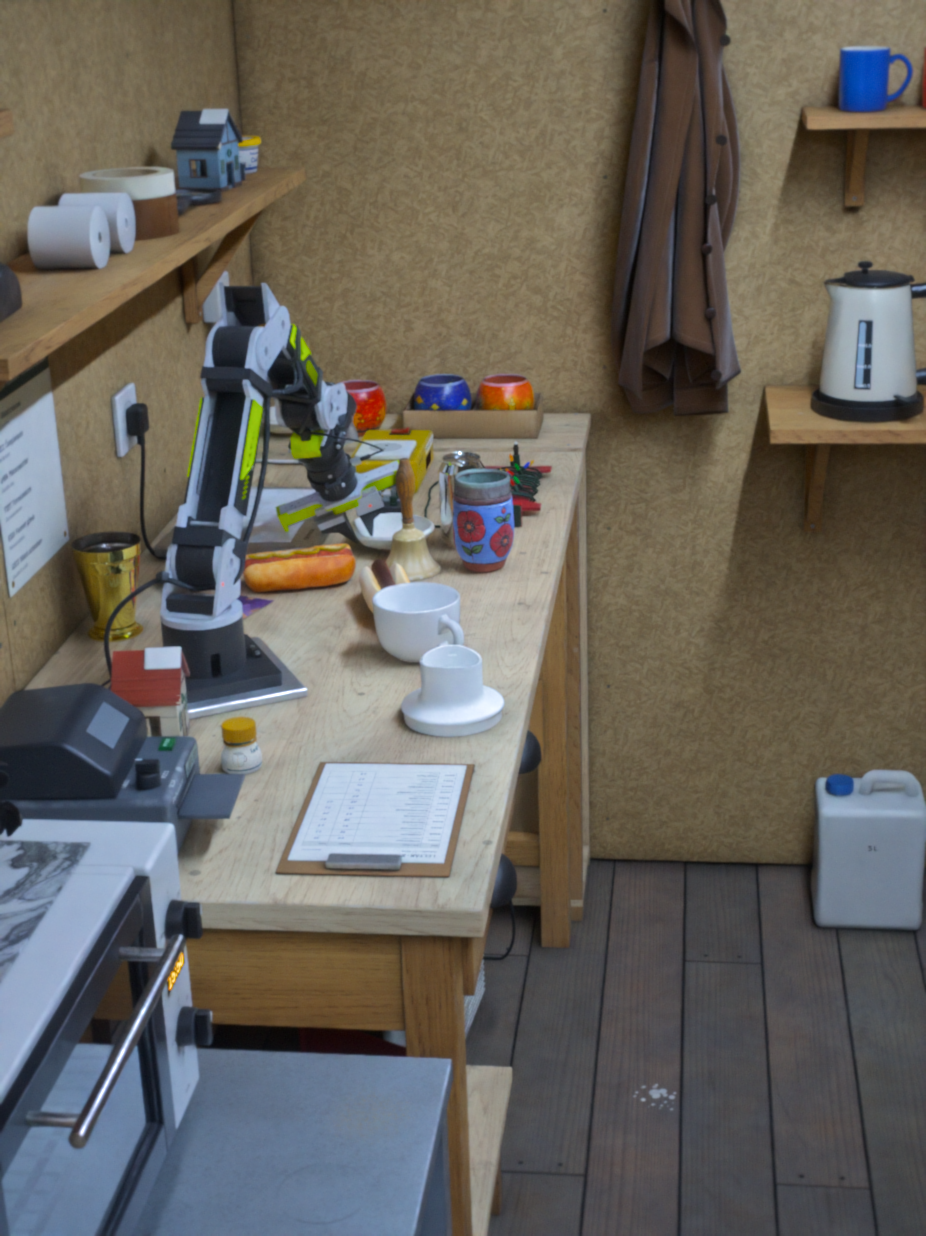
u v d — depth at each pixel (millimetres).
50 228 2001
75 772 1697
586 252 3168
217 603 2079
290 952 1716
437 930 1657
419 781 1883
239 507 2129
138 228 2202
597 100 3077
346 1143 1496
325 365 3293
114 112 2477
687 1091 2879
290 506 2530
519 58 3068
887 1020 3045
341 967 1715
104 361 2447
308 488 2812
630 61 3049
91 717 1756
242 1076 1588
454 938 1685
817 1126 2786
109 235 2096
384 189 3170
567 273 3185
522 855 3241
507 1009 3111
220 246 2781
